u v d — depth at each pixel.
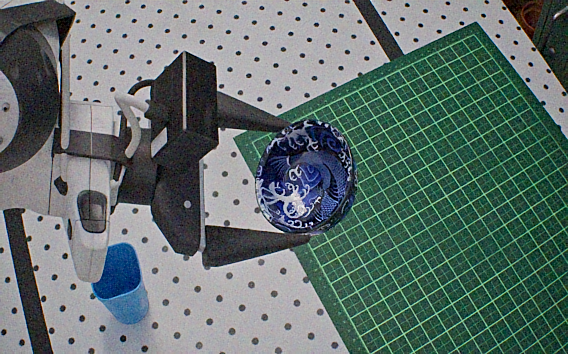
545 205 0.984
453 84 1.093
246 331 0.913
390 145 1.041
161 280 0.951
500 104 1.072
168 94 0.535
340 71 1.113
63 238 0.985
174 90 0.529
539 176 1.008
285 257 0.963
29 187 0.540
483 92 1.084
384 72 1.107
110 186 0.545
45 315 0.928
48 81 0.439
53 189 0.542
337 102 1.081
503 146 1.035
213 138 0.519
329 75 1.110
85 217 0.528
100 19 1.185
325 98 1.085
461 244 0.960
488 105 1.072
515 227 0.969
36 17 0.451
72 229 0.543
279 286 0.943
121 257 0.887
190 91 0.522
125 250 0.877
